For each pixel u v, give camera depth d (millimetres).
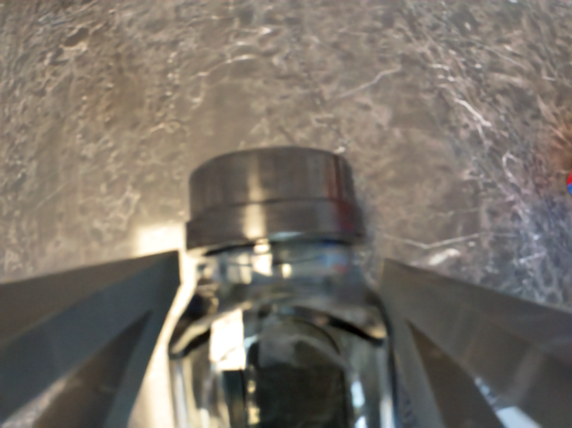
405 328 84
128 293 69
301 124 134
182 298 126
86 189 134
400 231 126
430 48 138
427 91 135
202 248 88
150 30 145
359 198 129
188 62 141
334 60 138
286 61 139
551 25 139
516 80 134
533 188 127
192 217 90
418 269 87
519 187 127
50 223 132
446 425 64
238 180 86
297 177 86
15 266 130
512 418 115
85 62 144
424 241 125
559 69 135
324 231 84
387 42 139
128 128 137
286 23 142
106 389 66
